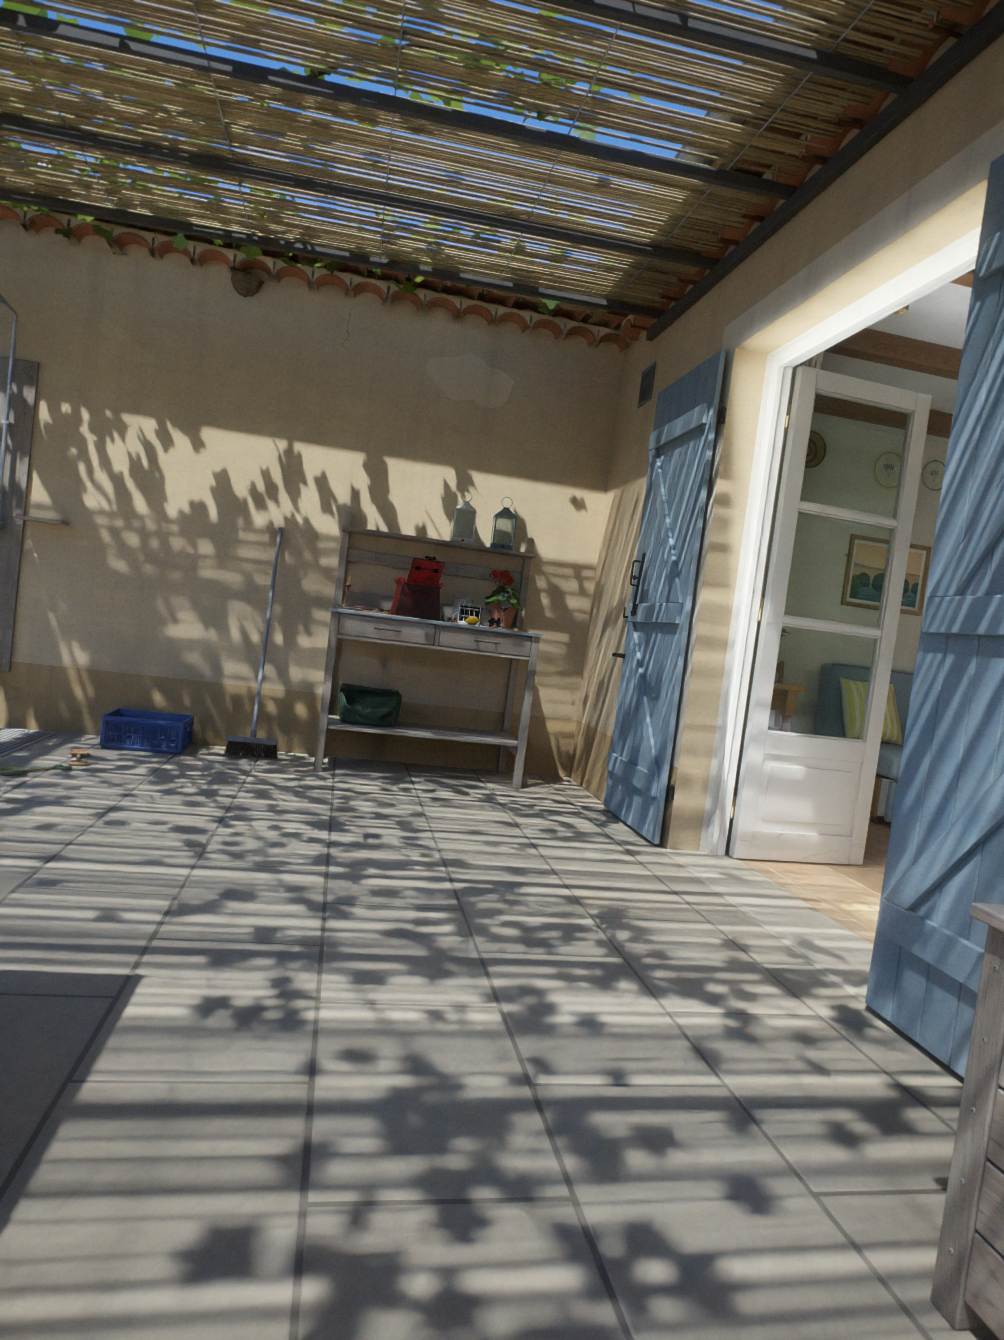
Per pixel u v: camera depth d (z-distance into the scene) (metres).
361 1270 1.048
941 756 1.896
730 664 3.458
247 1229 1.093
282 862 2.659
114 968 1.783
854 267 2.574
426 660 4.752
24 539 4.283
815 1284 1.120
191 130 2.999
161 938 1.970
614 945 2.295
